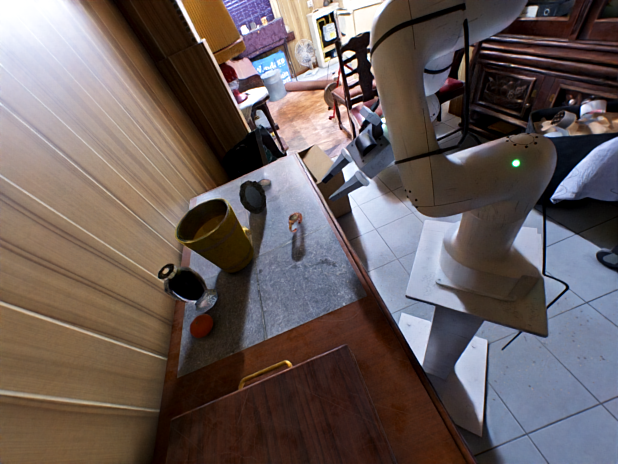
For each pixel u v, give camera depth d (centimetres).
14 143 44.4
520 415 92.9
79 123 62.0
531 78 151.6
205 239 52.4
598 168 91.6
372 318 46.9
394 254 156.1
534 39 146.4
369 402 33.2
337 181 168.7
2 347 31.9
